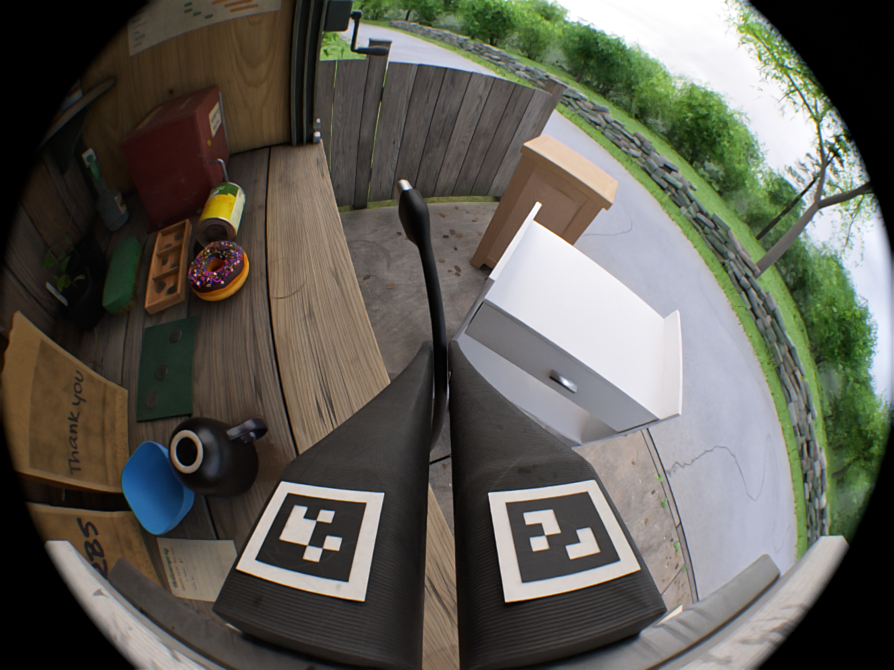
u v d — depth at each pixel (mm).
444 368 89
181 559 180
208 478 185
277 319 366
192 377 290
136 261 300
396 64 939
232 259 336
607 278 803
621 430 738
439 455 1163
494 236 1474
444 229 1797
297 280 402
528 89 1255
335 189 1496
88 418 146
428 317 1459
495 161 1748
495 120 1429
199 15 146
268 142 539
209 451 193
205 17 160
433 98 1184
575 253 810
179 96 287
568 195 1095
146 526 157
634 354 685
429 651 214
